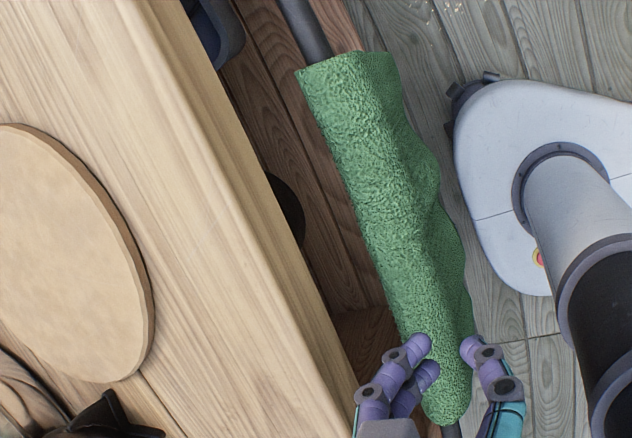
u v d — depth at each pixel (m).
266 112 0.788
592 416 0.262
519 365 1.095
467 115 0.621
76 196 0.187
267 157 0.840
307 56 0.196
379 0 0.762
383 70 0.232
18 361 0.334
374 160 0.207
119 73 0.155
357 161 0.209
